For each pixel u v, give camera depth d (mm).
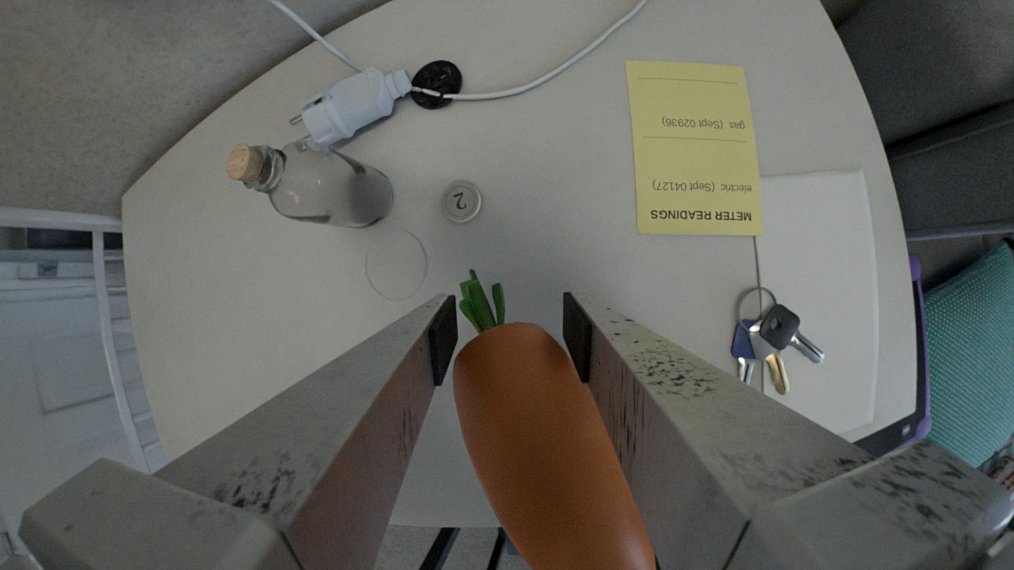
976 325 255
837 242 149
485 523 193
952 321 276
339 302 211
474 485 194
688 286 170
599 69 178
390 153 203
